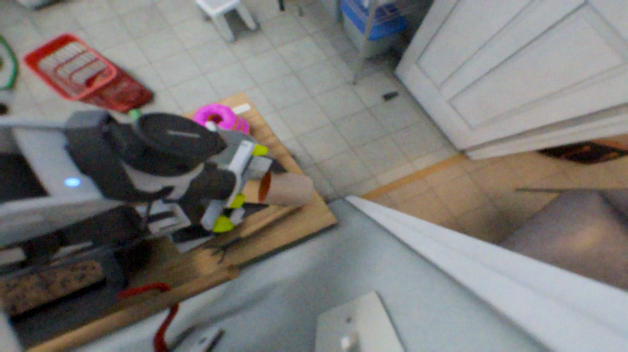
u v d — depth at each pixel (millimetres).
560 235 881
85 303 407
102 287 476
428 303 158
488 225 1323
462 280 150
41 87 1425
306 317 206
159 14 1497
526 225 1012
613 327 90
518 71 781
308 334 180
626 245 828
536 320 100
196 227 513
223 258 502
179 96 1421
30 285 477
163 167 148
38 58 1170
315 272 312
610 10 520
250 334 217
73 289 474
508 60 791
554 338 90
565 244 858
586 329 88
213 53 1461
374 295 190
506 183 1357
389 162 1371
